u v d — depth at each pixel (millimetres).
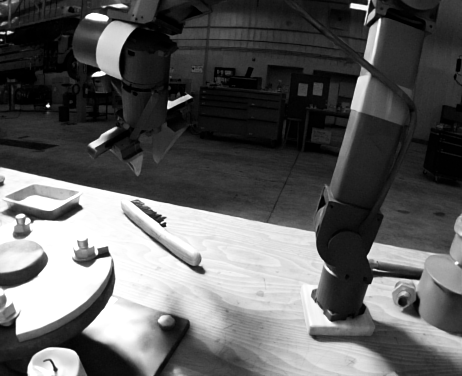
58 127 7240
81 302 195
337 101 13507
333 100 13067
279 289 414
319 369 281
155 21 261
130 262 439
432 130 5281
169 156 4838
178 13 284
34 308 178
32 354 161
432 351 296
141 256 459
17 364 207
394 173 259
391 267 458
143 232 534
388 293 414
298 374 275
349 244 290
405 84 245
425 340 316
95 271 233
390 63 242
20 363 207
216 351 298
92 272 232
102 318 305
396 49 237
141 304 339
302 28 12083
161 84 319
